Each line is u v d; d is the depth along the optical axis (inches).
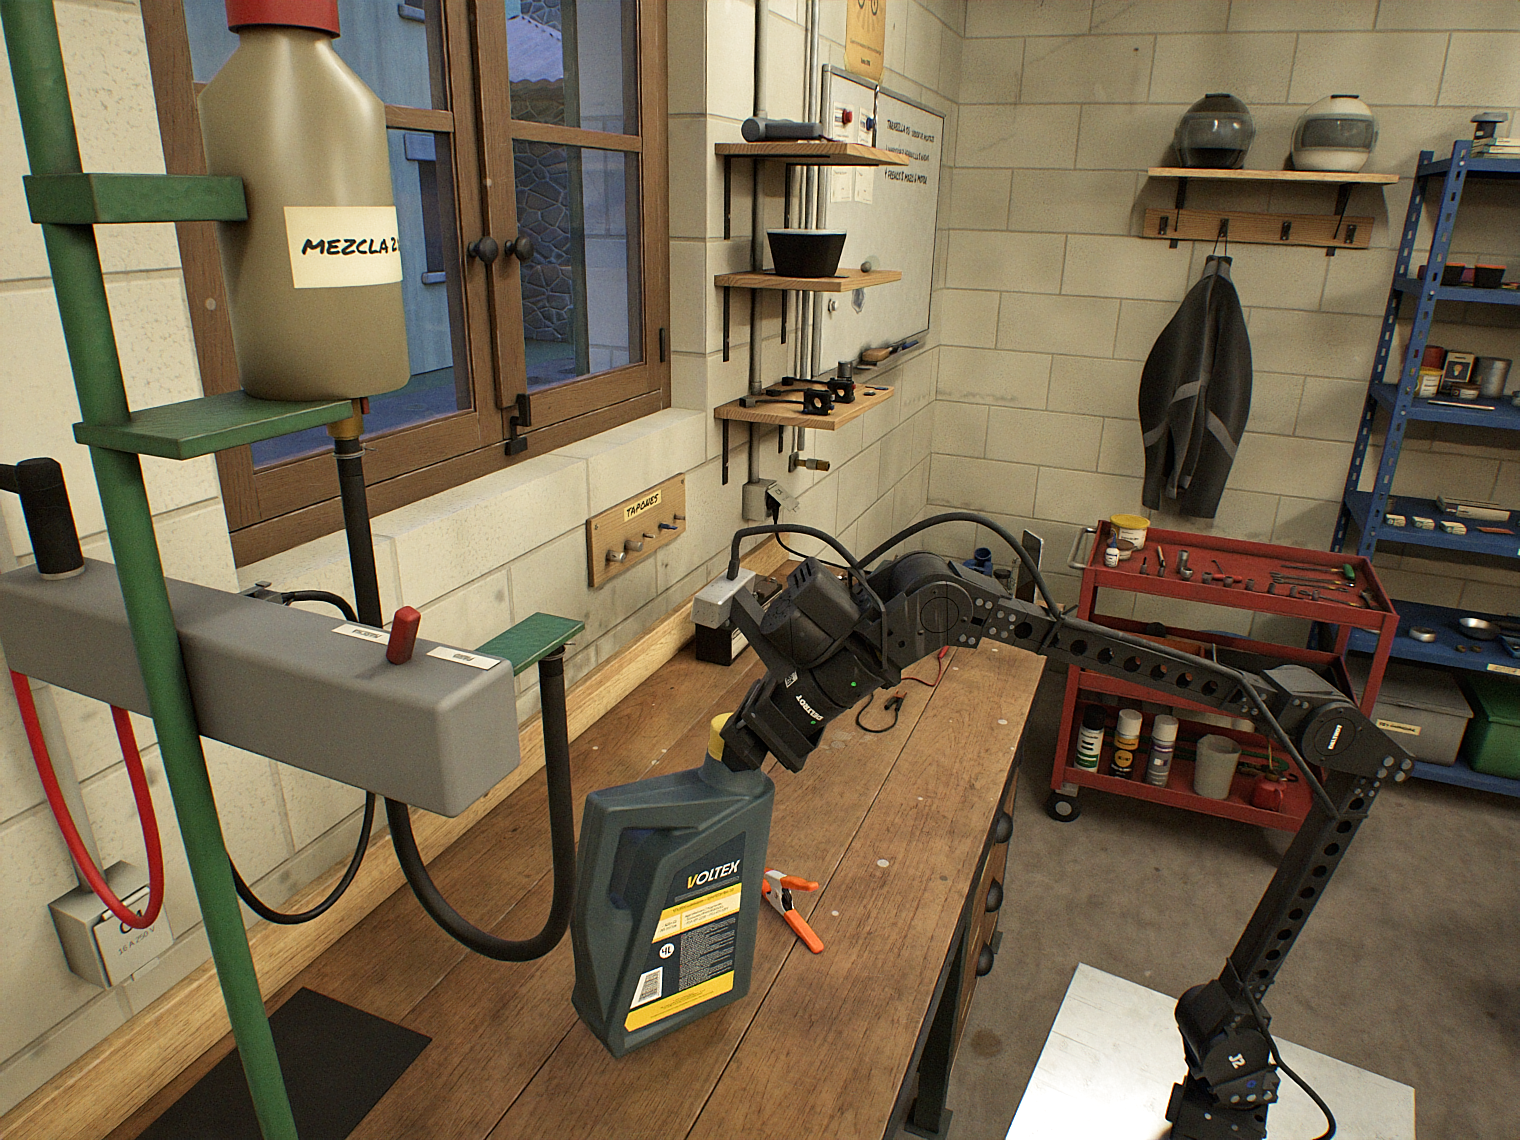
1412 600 121.04
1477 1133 70.39
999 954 88.63
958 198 127.36
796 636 30.48
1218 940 90.53
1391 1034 79.64
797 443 86.04
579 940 32.34
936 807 51.89
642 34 58.26
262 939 37.34
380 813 43.83
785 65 71.92
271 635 15.09
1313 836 36.25
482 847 47.83
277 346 14.64
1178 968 87.07
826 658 31.12
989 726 60.18
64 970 30.55
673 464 65.53
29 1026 29.66
